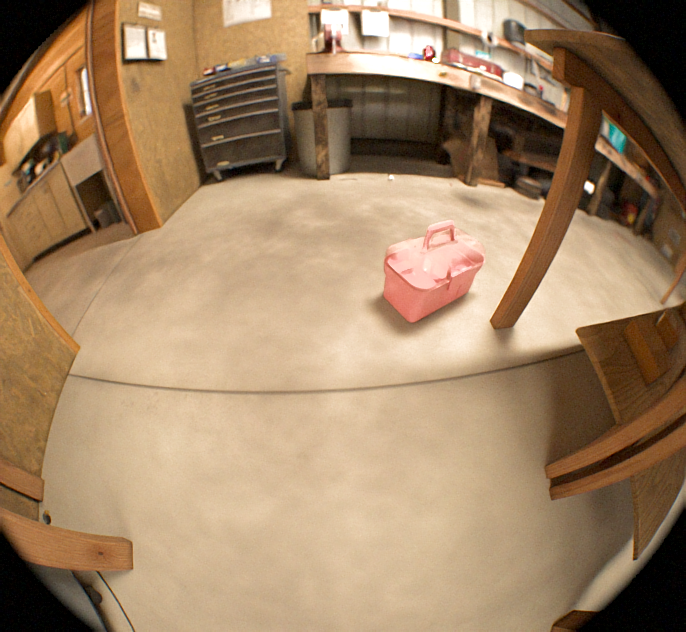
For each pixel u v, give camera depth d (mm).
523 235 1123
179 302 823
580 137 237
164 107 1030
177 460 457
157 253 1088
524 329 689
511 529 312
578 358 585
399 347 672
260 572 297
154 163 1120
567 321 698
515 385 562
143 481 401
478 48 1144
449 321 726
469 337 682
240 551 328
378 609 234
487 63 1069
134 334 723
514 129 1746
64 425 443
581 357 586
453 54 1080
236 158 1627
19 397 298
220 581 266
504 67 1236
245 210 1320
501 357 627
